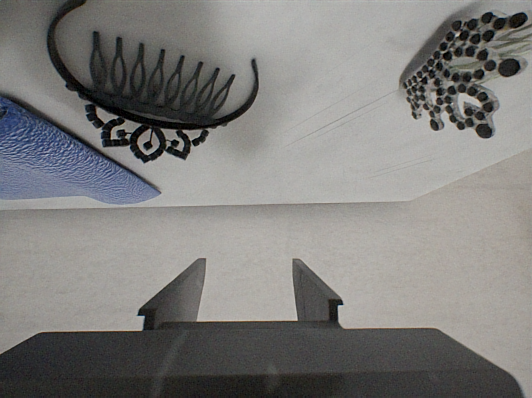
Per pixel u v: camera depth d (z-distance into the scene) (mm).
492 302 358
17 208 347
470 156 230
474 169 263
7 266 345
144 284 345
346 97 143
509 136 195
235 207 393
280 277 357
